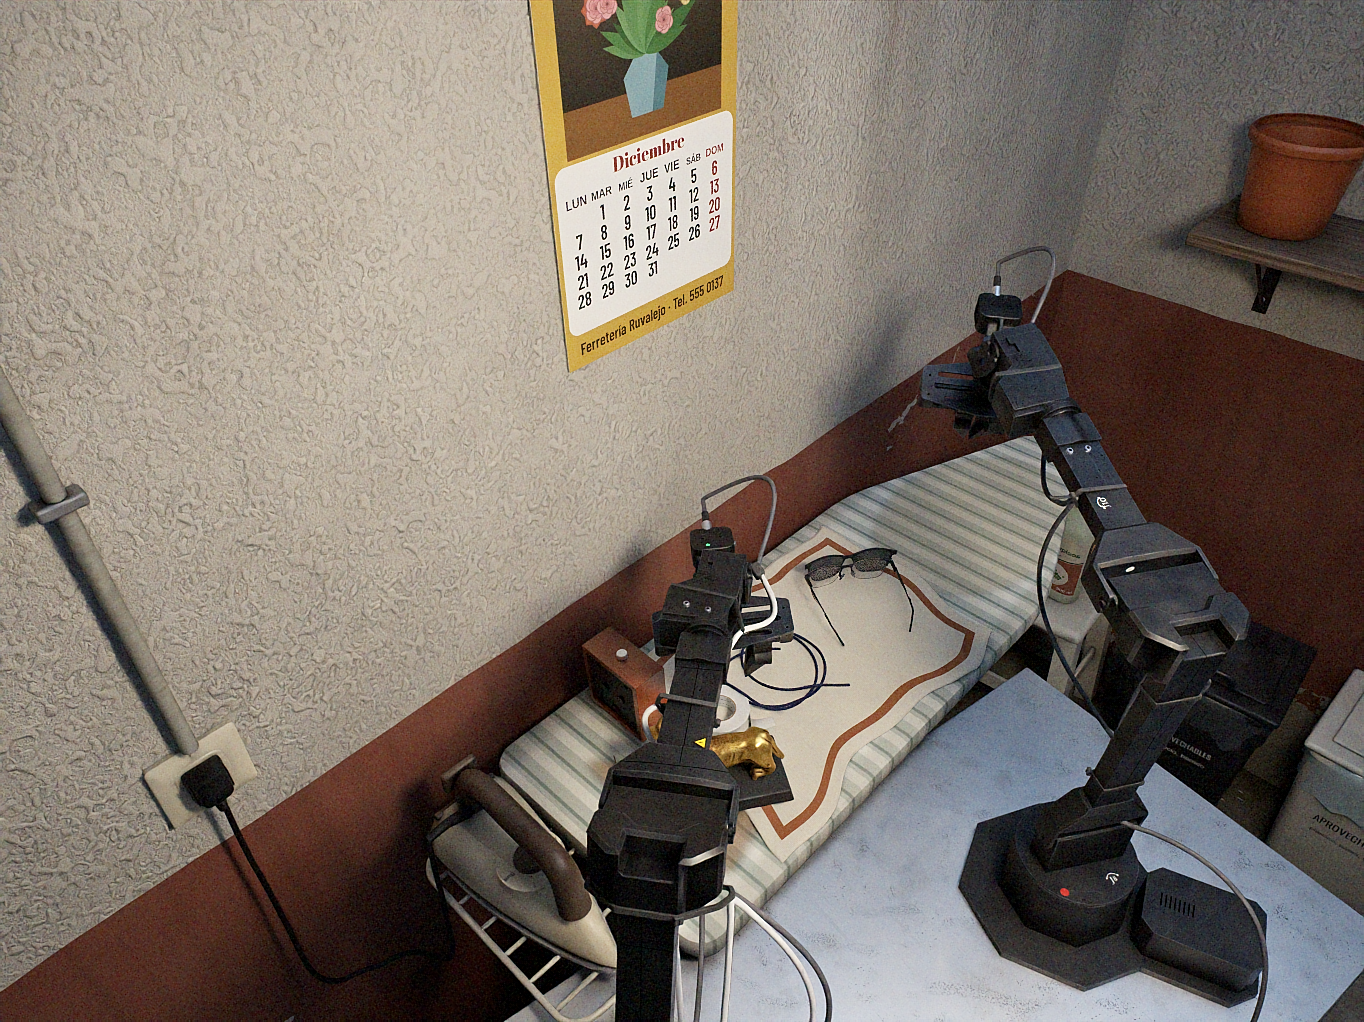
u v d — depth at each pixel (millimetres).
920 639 1330
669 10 926
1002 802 1182
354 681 1015
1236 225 1534
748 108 1069
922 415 1732
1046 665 2428
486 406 982
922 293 1538
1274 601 1942
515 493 1067
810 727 1219
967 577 1425
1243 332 1745
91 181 646
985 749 1243
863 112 1223
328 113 739
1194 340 1813
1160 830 1147
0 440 674
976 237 1588
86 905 894
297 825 1045
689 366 1191
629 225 1010
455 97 810
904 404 1661
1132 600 810
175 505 787
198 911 996
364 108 758
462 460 990
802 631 1348
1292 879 1095
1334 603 1859
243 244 736
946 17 1263
